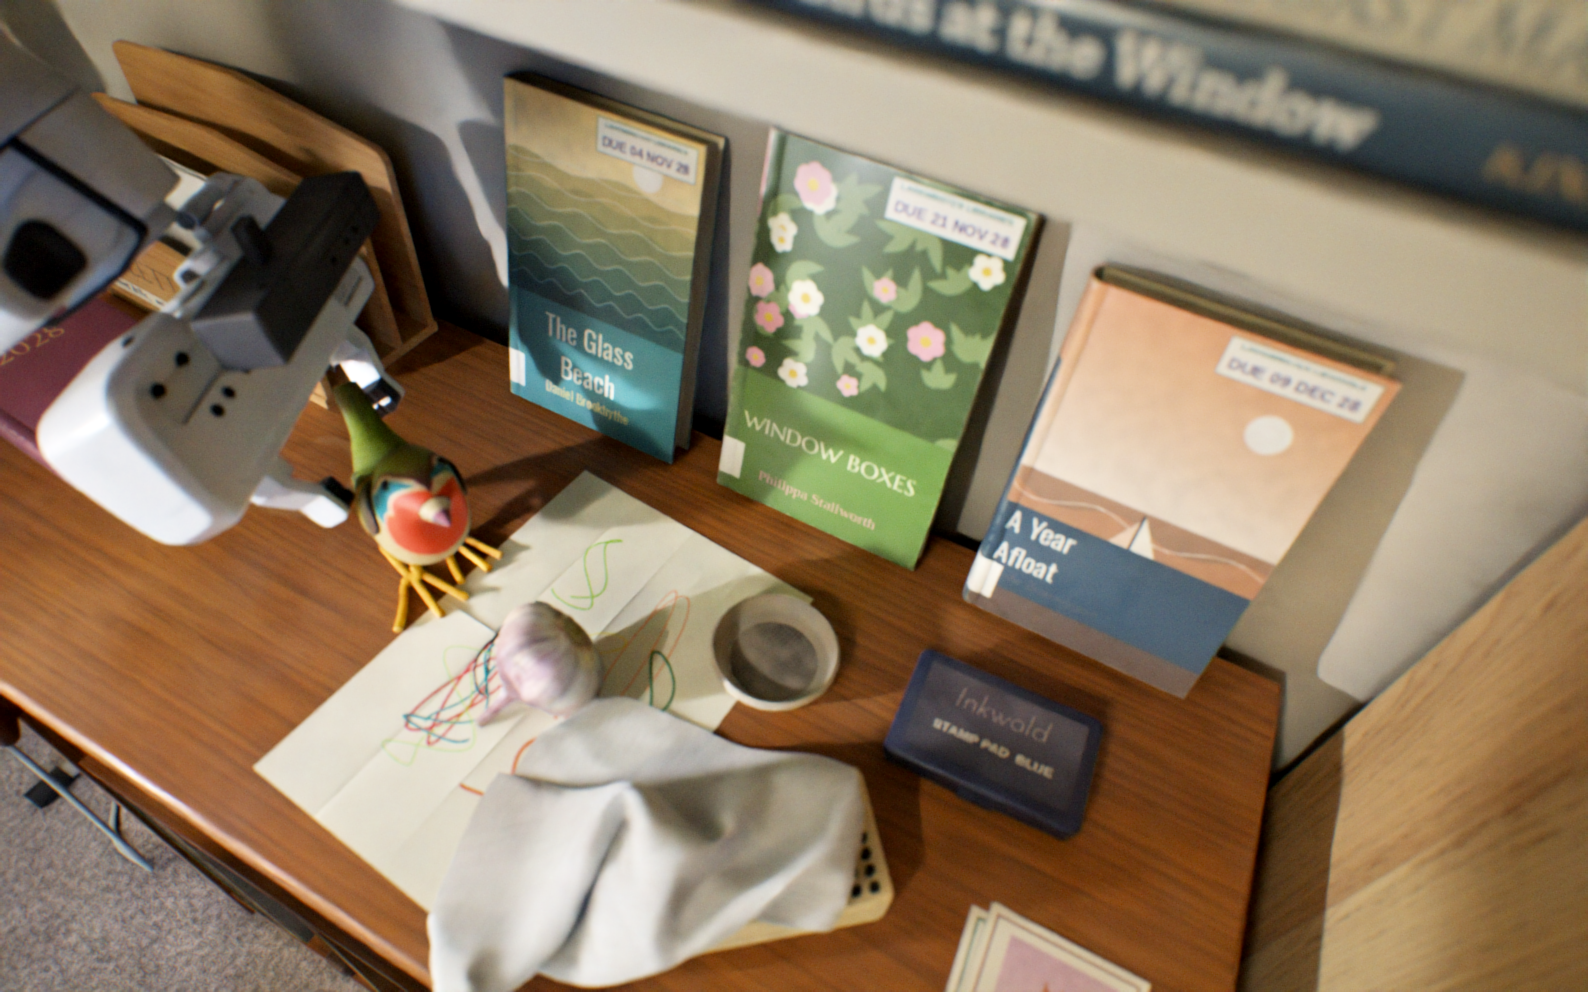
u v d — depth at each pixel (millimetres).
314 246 395
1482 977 306
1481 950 313
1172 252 191
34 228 339
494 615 491
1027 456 451
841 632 500
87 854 1163
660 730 452
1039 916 408
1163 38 172
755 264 471
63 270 345
